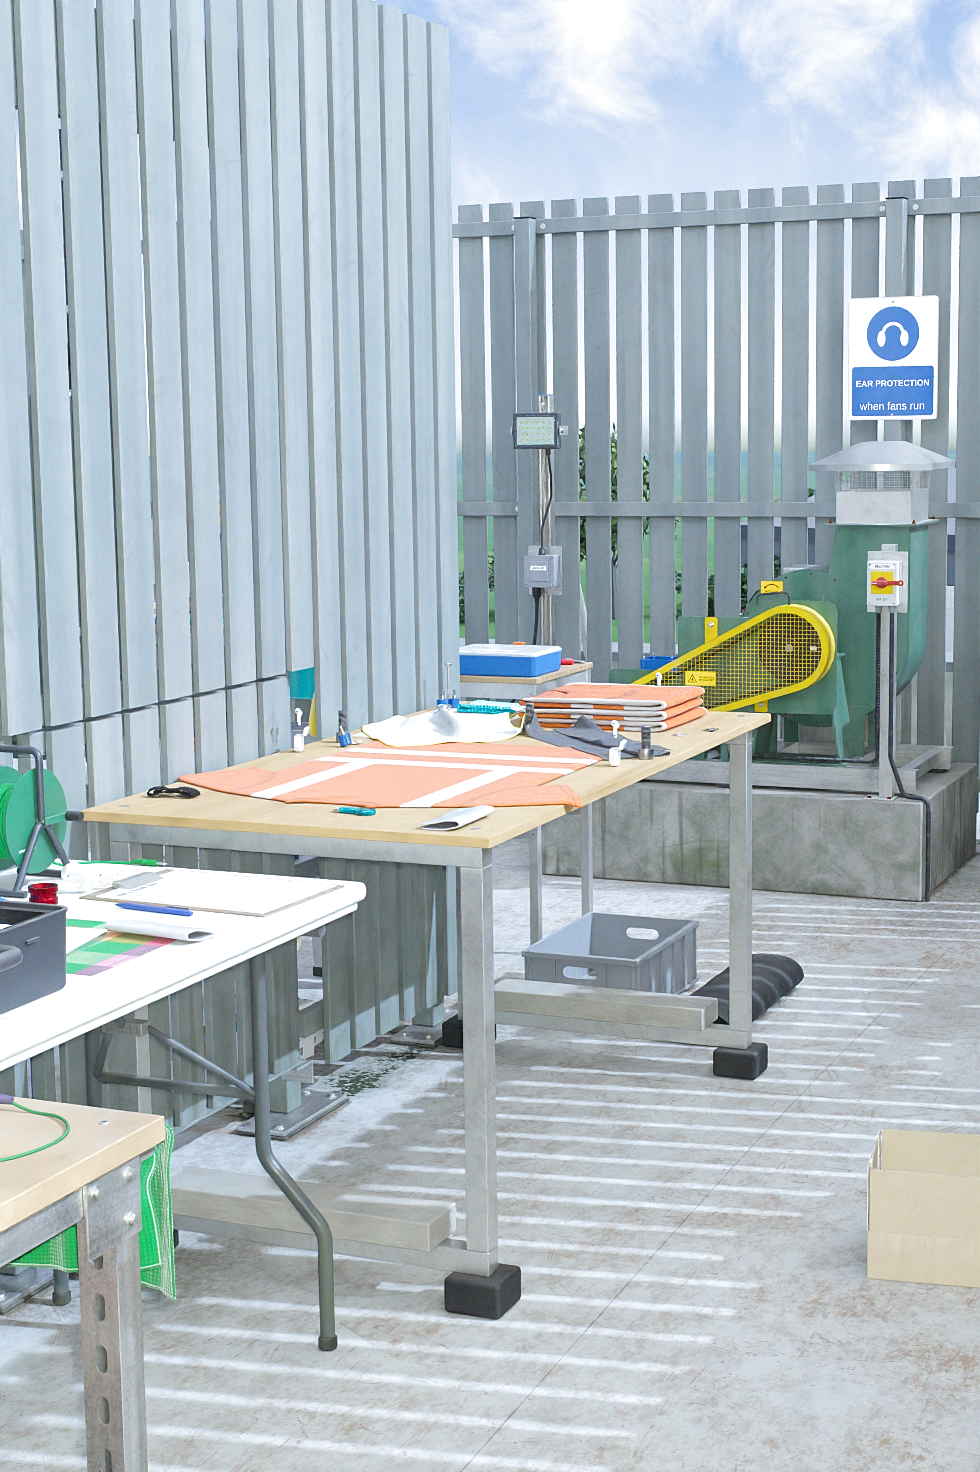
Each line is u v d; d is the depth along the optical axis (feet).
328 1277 11.539
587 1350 11.565
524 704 15.592
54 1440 10.634
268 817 12.213
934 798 22.290
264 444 14.346
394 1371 11.345
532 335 25.946
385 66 15.679
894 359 24.258
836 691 22.275
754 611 22.496
